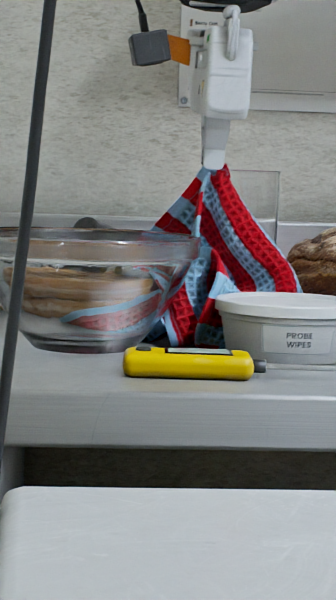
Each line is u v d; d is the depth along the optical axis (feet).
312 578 2.200
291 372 3.482
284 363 3.587
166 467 5.509
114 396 3.107
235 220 4.010
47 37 2.438
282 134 5.409
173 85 5.350
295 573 2.223
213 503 2.659
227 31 3.689
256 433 3.145
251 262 4.035
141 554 2.299
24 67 5.290
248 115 5.389
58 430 3.103
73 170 5.350
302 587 2.151
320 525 2.525
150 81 5.340
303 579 2.193
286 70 5.378
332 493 2.775
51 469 5.467
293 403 3.146
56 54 5.296
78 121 5.331
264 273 4.033
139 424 3.118
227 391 3.159
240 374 3.297
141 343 3.926
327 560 2.303
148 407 3.116
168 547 2.346
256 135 5.400
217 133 3.940
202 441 3.136
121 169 5.366
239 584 2.155
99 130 5.342
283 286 3.980
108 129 5.345
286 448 3.157
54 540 2.364
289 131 5.410
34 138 2.463
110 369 3.424
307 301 3.788
